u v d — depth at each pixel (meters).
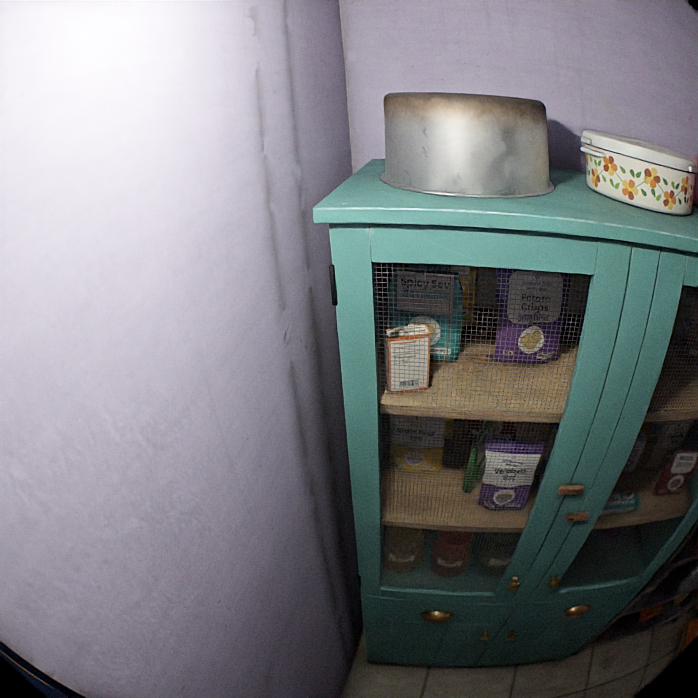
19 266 0.210
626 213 0.540
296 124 0.632
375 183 0.704
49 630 0.184
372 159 0.941
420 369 0.771
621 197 0.593
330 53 0.765
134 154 0.306
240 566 0.518
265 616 0.594
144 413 0.346
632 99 0.711
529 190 0.608
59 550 0.227
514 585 0.875
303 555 0.779
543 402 0.726
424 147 0.607
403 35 0.798
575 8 0.642
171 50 0.318
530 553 0.845
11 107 0.172
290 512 0.705
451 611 1.046
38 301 0.229
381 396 0.789
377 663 1.478
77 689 0.173
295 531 0.732
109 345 0.302
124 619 0.279
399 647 1.271
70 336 0.260
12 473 0.198
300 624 0.771
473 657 1.246
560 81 0.755
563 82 0.754
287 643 0.694
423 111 0.581
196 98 0.375
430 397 0.774
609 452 0.669
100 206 0.278
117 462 0.307
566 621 1.008
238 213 0.491
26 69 0.171
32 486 0.214
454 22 0.754
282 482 0.666
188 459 0.412
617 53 0.664
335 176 0.856
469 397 0.699
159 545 0.352
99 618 0.248
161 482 0.365
